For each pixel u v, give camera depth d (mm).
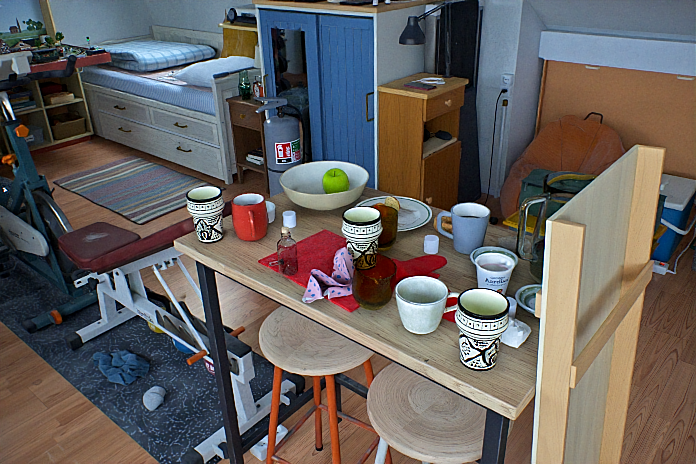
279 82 3419
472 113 3473
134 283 2308
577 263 776
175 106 4128
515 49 3324
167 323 2090
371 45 2922
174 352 2414
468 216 1283
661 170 1019
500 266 1124
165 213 3633
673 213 2838
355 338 1039
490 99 3541
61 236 2332
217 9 4855
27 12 4675
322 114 3323
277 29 3271
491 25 3364
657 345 2391
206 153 4069
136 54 4410
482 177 3782
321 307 1094
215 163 4043
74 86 4864
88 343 2482
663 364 2288
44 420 2104
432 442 1144
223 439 1925
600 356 1141
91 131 4972
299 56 3237
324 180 1509
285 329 1482
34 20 4731
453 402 1241
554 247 789
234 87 3852
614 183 963
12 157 2621
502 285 1084
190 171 4290
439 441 1145
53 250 2685
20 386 2268
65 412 2137
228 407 1576
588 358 879
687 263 2959
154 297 2466
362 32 2934
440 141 3068
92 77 4803
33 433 2050
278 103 3227
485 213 1253
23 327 2537
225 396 1554
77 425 2079
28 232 2603
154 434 2019
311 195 1393
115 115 4733
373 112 3073
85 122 4979
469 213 1280
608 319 937
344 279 1137
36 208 2540
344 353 1391
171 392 2203
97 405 2164
